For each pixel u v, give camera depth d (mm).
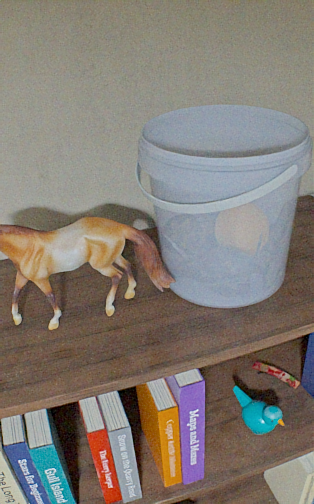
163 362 534
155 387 695
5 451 602
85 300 638
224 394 922
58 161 703
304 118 795
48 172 706
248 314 594
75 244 540
